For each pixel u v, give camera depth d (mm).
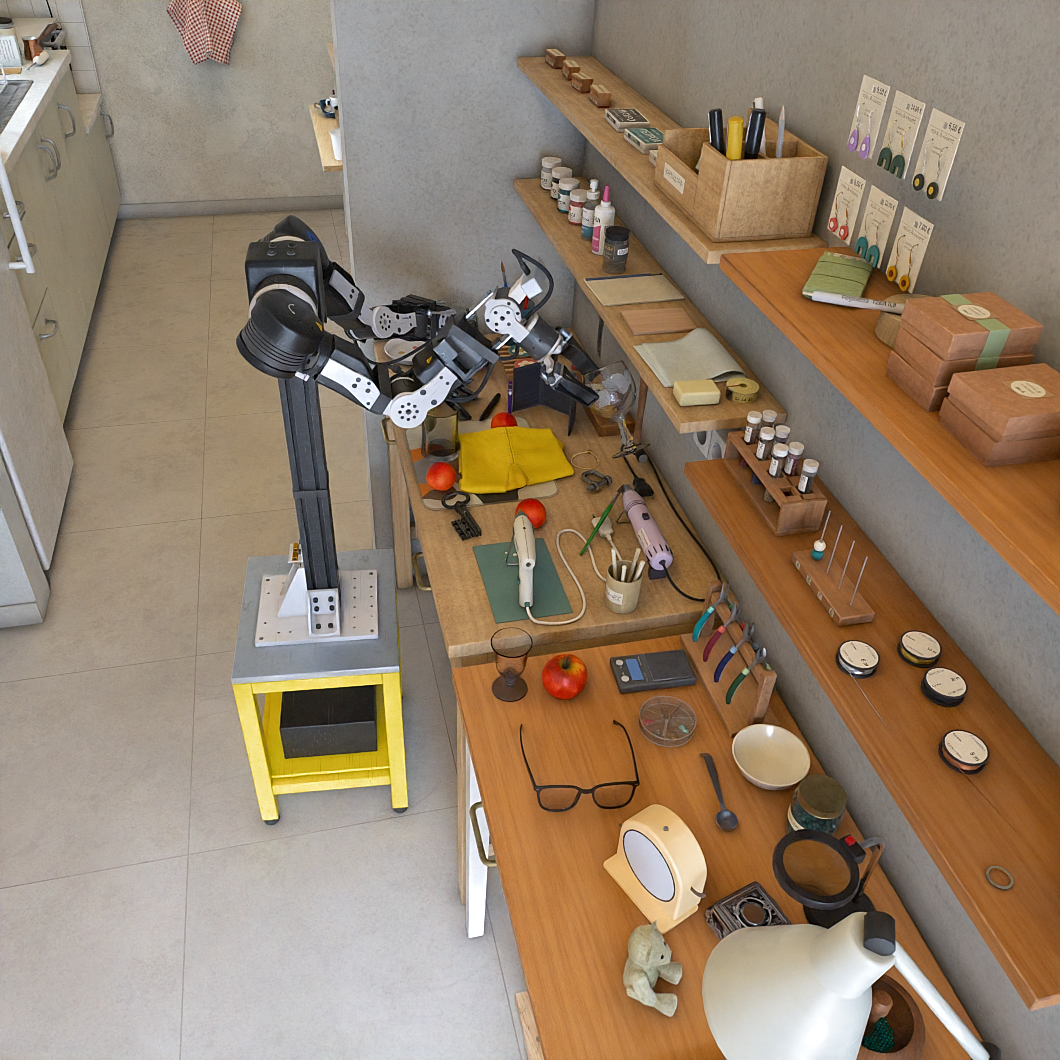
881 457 1155
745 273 1089
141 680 2412
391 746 1987
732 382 1396
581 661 1429
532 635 1522
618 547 1704
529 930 1149
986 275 944
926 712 972
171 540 2852
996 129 908
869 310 1023
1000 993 1053
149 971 1832
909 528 1117
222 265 4442
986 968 1072
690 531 1741
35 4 4213
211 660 2476
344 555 2100
